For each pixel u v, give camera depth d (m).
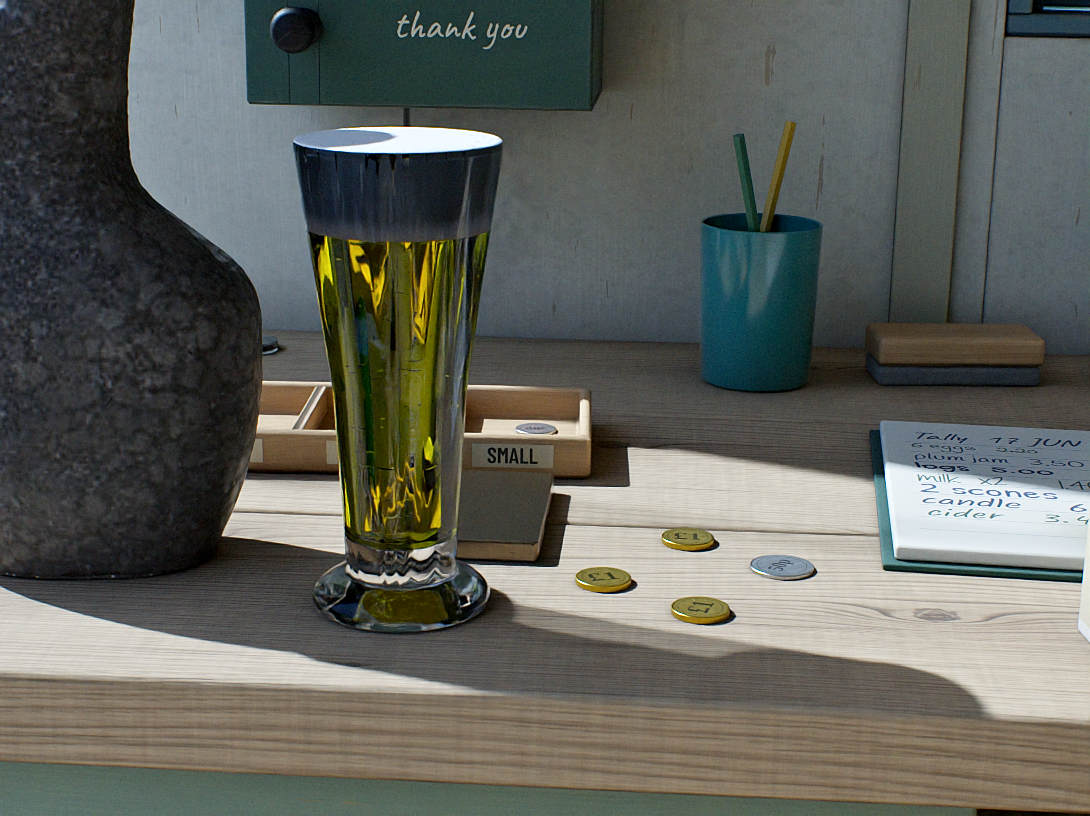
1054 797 0.636
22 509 0.727
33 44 0.692
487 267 1.183
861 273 1.165
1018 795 0.637
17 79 0.696
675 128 1.150
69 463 0.720
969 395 1.058
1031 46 1.120
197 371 0.721
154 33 1.159
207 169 1.180
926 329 1.090
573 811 0.671
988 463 0.889
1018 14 1.118
